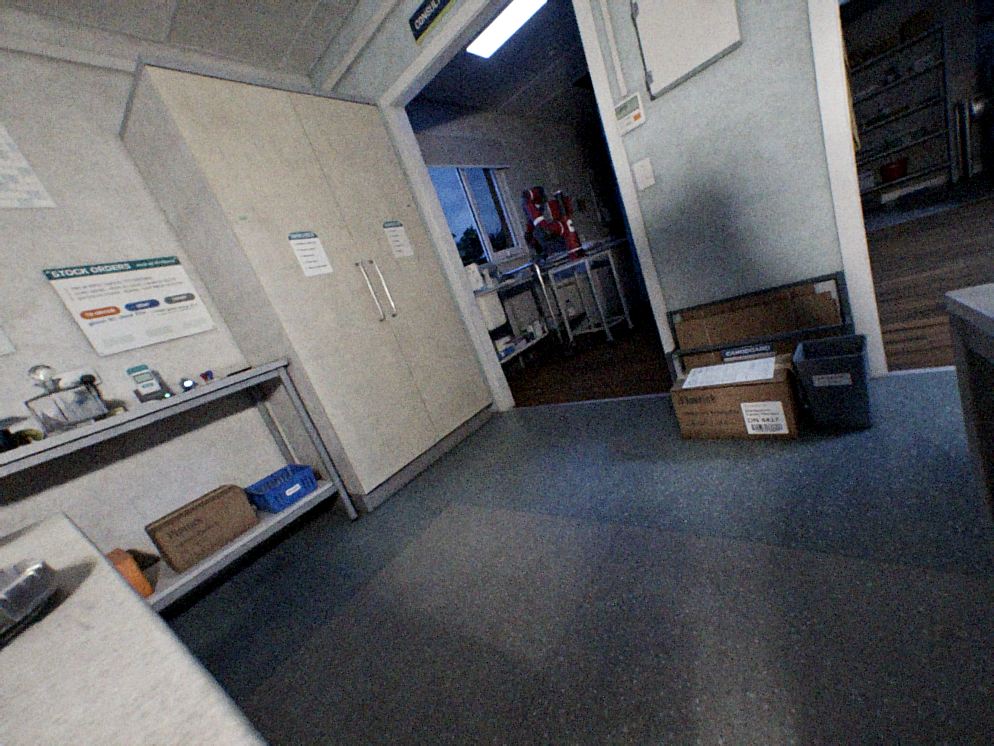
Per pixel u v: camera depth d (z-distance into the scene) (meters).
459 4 2.040
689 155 1.717
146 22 2.091
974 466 0.383
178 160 1.795
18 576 0.216
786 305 1.634
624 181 1.884
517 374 3.930
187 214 1.955
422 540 1.667
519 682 0.946
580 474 1.709
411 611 1.295
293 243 1.944
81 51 1.967
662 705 0.804
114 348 1.883
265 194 1.885
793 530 1.078
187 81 1.733
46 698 0.126
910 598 0.844
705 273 1.845
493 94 4.011
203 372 2.115
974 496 1.015
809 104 1.473
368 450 2.082
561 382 3.122
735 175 1.655
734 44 1.480
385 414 2.184
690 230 1.815
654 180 1.816
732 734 0.730
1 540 0.415
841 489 1.157
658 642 0.918
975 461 0.378
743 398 1.482
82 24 2.006
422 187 2.598
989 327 0.296
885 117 5.468
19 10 1.875
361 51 2.468
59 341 1.780
